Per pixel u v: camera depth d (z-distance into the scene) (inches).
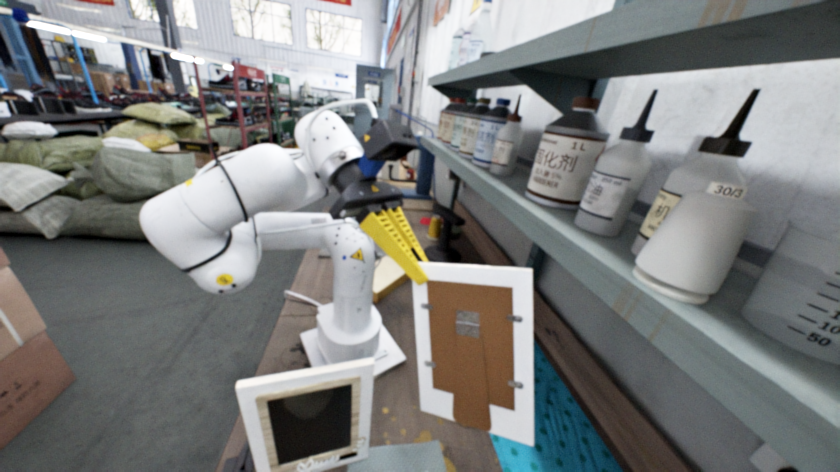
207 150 124.38
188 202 13.13
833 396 6.80
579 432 20.50
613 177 14.04
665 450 16.68
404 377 22.86
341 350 21.25
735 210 8.74
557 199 18.81
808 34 8.86
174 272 77.76
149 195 87.01
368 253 19.40
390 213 15.29
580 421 21.28
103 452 39.88
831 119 12.32
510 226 37.81
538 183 19.44
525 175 28.91
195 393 48.91
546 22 32.44
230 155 17.79
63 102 120.48
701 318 9.15
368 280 20.23
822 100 12.59
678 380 17.23
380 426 19.19
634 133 13.48
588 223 15.36
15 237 83.12
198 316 64.63
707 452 15.66
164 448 41.21
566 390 23.58
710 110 16.16
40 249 79.50
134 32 462.52
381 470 16.89
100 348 54.33
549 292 29.42
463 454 18.26
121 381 49.16
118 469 38.41
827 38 8.96
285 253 93.85
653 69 16.20
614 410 20.10
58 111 117.49
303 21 495.23
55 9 434.72
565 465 18.36
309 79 535.49
